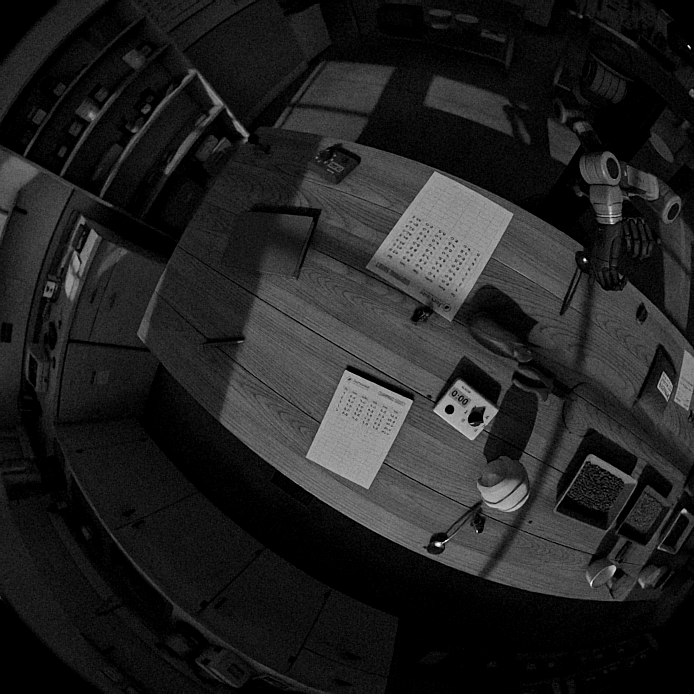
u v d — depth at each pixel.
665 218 0.314
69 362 1.011
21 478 0.521
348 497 0.528
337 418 0.547
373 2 2.094
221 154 1.647
